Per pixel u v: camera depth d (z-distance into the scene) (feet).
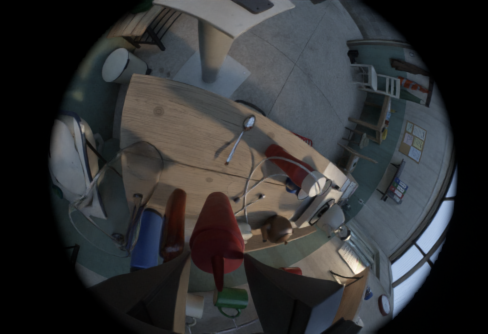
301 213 2.116
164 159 0.724
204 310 0.517
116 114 1.547
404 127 2.538
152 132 0.576
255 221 1.597
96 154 0.472
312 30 1.815
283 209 1.710
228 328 0.354
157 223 0.800
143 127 0.526
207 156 0.846
